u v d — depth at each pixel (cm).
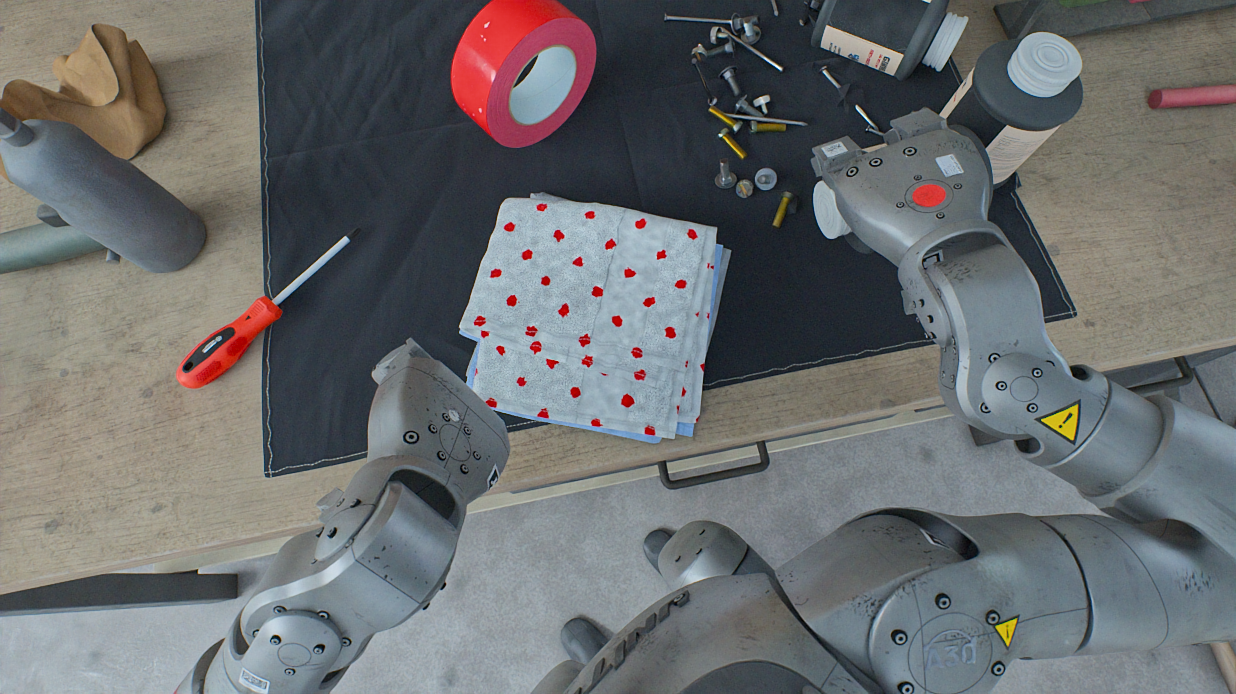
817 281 59.4
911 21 59.7
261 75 68.9
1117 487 33.7
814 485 141.1
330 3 72.1
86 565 52.3
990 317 34.0
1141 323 57.5
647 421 53.1
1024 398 33.6
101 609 105.8
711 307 57.3
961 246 38.7
